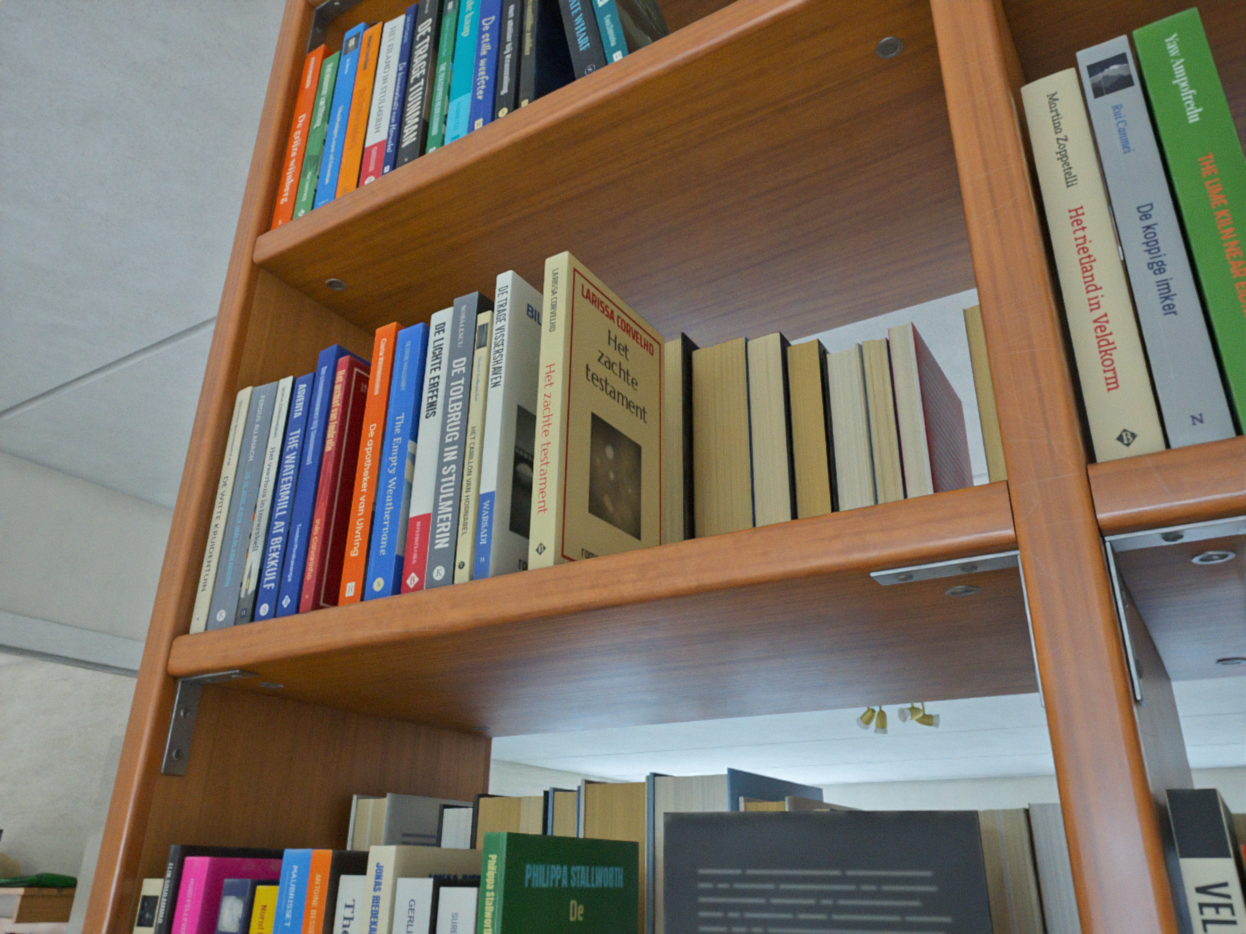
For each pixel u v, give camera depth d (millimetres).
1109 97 408
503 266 744
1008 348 379
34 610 1896
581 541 507
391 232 706
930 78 566
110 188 1169
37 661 3732
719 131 608
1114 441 360
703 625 477
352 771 726
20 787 3483
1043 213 448
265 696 673
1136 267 376
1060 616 334
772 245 716
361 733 741
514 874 445
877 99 581
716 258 731
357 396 641
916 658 541
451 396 570
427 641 516
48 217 1222
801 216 684
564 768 7169
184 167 1133
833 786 8026
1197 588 408
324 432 627
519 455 548
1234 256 355
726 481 654
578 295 559
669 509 663
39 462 1950
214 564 638
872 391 626
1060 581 338
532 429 565
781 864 411
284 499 626
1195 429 344
